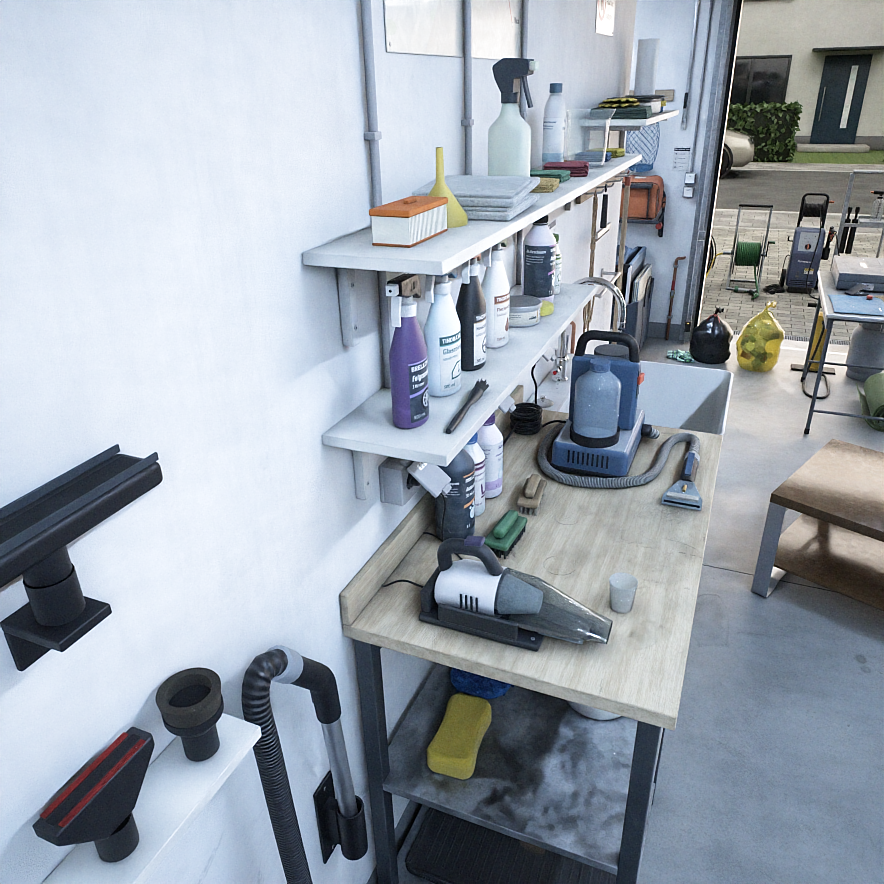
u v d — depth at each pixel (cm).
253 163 90.3
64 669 74.9
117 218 72.4
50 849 76.8
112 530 78.1
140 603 83.8
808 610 265.1
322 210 106.2
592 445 175.4
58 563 63.8
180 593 90.0
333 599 128.5
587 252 281.6
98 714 80.3
